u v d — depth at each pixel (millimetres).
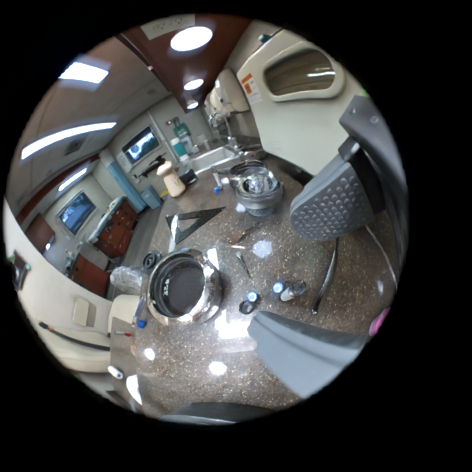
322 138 79
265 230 195
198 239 250
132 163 2240
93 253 1716
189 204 370
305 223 51
